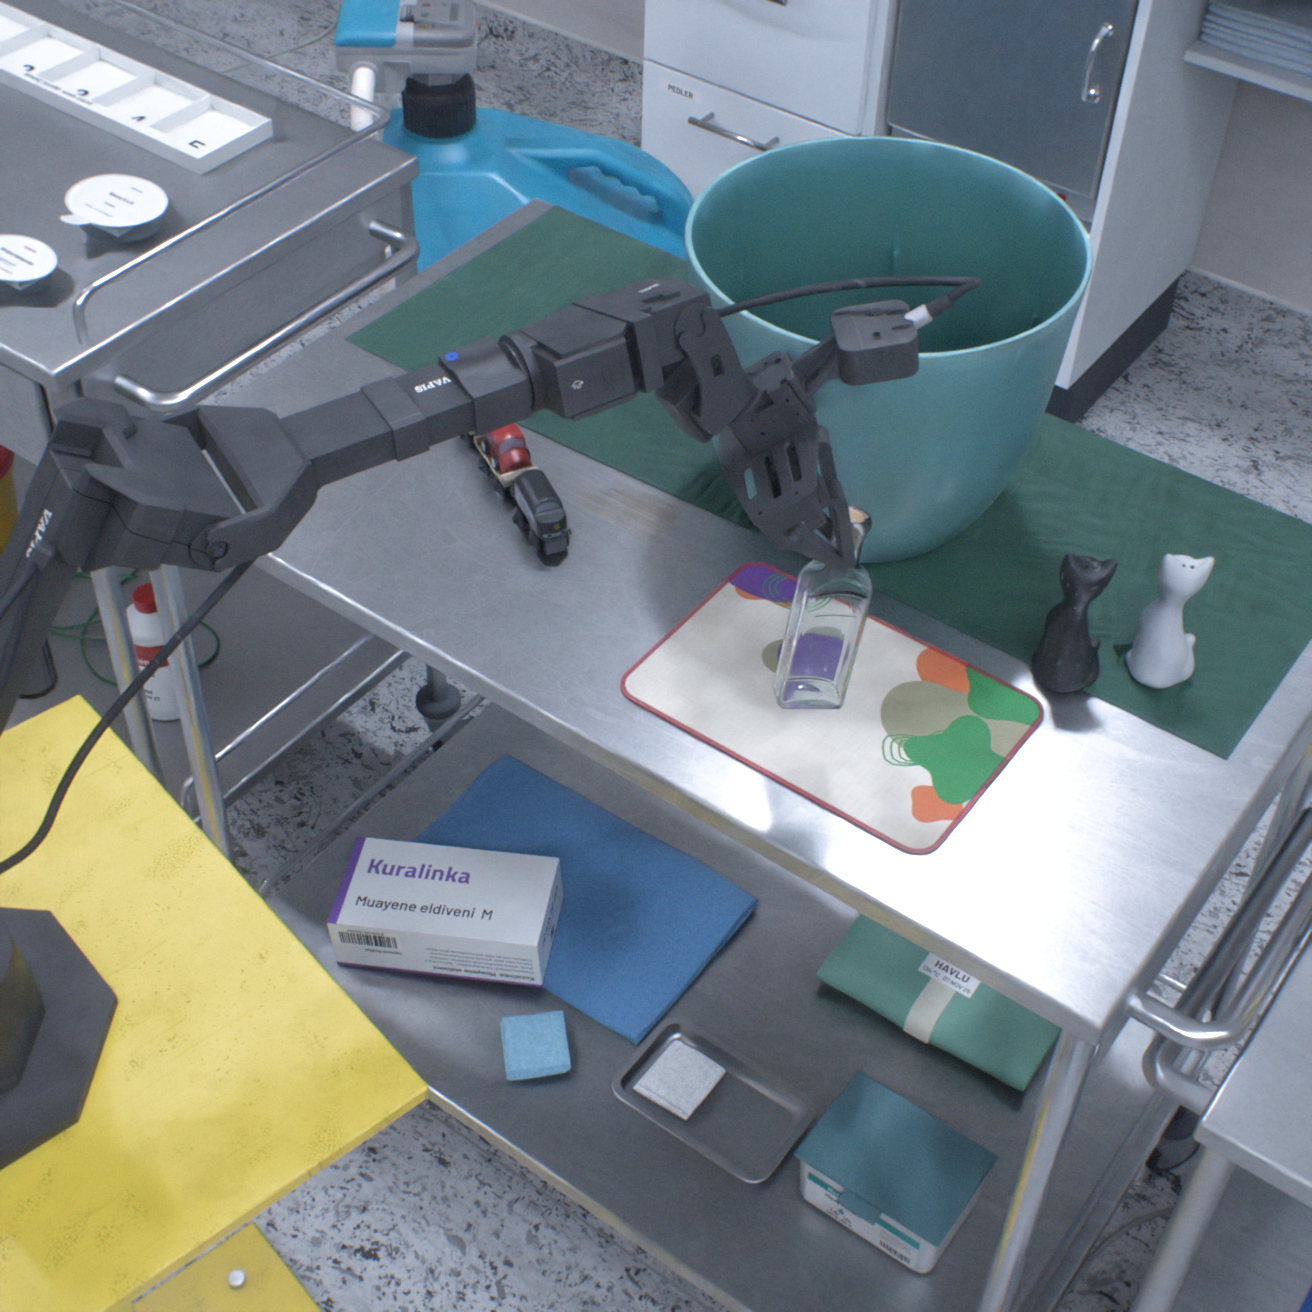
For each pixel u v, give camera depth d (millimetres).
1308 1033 1246
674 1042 1877
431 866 1958
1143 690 1386
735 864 2071
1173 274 3219
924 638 1421
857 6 2818
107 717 1015
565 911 2015
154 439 977
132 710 1931
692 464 1563
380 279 1835
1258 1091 1212
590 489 1537
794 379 1104
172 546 941
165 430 992
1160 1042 1322
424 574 1456
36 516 944
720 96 3071
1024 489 1552
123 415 971
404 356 1662
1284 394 3198
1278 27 2690
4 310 1696
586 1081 1866
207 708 2219
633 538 1494
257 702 2228
